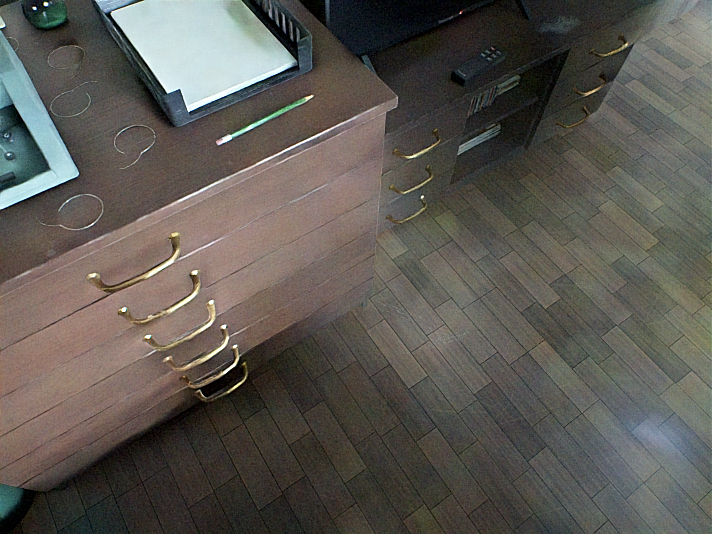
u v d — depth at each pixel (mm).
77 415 987
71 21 900
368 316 1492
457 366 1416
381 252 1605
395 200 1467
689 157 1820
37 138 678
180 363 1071
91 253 695
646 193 1735
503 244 1624
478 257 1599
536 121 1645
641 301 1524
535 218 1677
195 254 827
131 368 973
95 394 968
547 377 1402
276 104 797
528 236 1641
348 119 782
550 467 1282
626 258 1601
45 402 893
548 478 1269
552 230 1653
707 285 1553
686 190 1743
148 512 1223
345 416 1343
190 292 899
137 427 1180
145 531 1203
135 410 1111
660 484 1264
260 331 1178
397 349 1440
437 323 1482
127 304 822
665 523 1220
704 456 1299
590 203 1711
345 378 1396
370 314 1495
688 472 1279
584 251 1613
